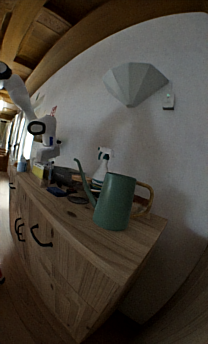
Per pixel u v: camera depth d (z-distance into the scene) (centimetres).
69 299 29.7
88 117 90.0
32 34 90.0
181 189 46.5
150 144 57.4
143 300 48.7
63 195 52.4
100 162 78.8
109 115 76.1
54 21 65.1
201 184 40.7
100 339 33.2
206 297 14.3
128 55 66.3
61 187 67.6
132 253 23.5
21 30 68.2
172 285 41.0
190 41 34.9
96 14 53.5
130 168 64.5
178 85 45.9
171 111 49.7
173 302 31.3
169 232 47.9
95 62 91.5
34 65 161.4
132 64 44.4
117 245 26.0
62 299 32.5
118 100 71.6
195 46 34.0
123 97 61.0
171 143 50.3
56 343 25.3
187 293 25.9
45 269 41.2
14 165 95.1
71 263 28.0
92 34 81.3
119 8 43.7
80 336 25.0
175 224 46.6
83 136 92.1
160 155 53.9
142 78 48.1
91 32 78.4
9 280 59.4
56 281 35.6
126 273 17.4
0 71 32.7
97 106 84.3
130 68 46.3
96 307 21.0
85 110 93.4
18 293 52.3
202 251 36.2
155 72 44.7
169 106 47.7
